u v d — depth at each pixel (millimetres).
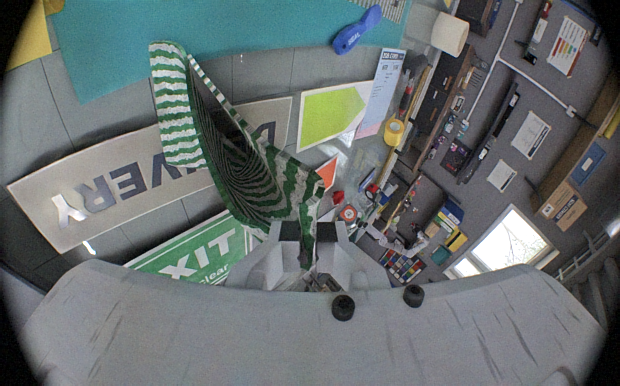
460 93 1758
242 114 249
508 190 1857
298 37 246
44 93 80
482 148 1822
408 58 530
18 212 86
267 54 243
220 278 439
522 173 1670
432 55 658
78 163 126
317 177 95
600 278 905
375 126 601
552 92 1156
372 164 824
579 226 1180
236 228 386
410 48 503
